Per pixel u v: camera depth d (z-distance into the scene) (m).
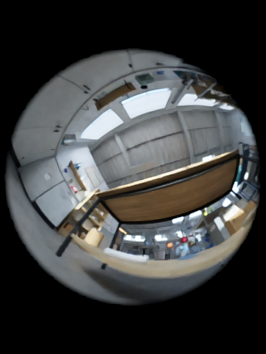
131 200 0.736
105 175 4.229
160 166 3.193
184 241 0.303
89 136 1.990
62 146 1.238
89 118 1.039
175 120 2.084
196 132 1.990
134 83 0.445
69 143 0.977
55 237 0.264
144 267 0.104
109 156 3.602
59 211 0.641
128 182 4.054
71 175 1.508
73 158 1.651
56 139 0.487
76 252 0.343
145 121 2.461
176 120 2.065
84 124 1.139
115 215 0.977
